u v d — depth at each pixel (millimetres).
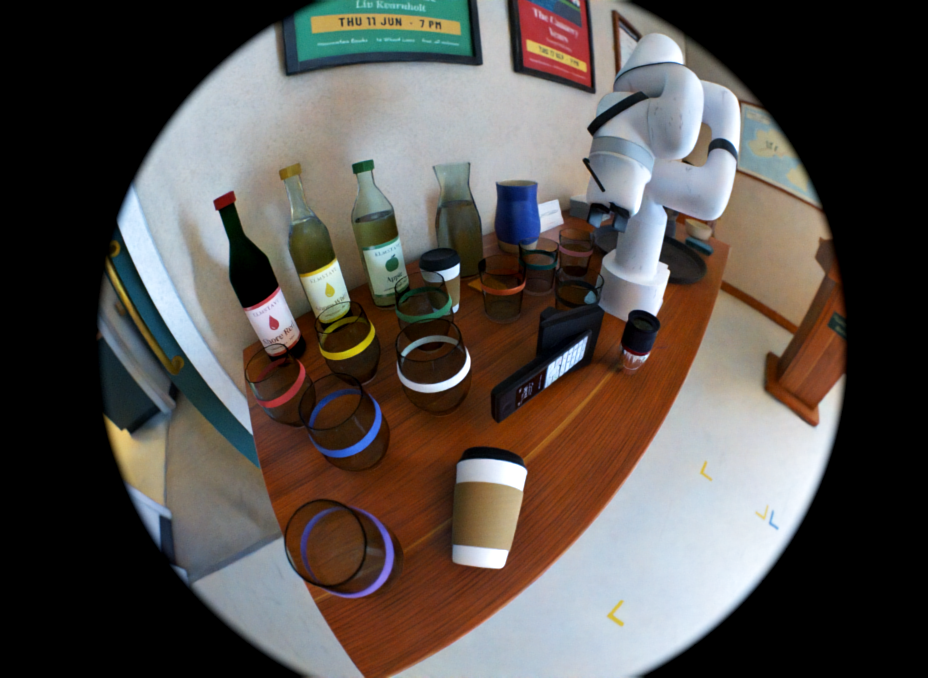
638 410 321
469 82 507
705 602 493
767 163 1108
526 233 623
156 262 271
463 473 234
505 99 593
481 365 406
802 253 1183
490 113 596
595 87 724
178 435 1202
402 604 177
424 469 292
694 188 267
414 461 300
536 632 593
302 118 352
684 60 1092
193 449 1139
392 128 480
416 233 667
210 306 401
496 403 281
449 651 554
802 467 715
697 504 832
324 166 440
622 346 350
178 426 1261
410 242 669
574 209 892
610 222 867
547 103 678
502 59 505
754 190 1351
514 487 220
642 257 397
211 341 428
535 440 310
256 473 1088
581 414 330
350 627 152
